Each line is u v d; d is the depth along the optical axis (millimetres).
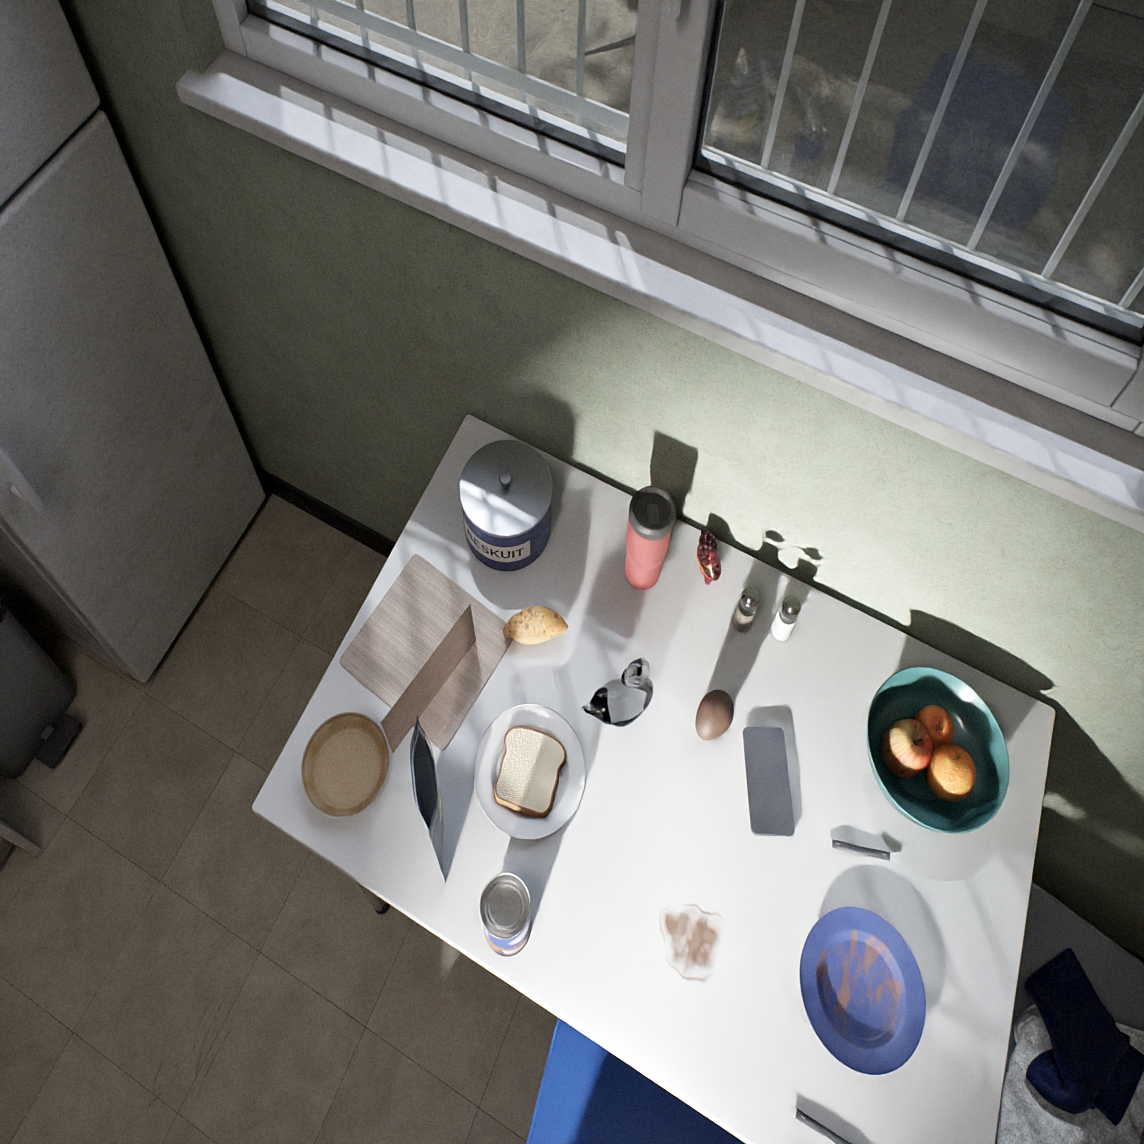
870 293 1141
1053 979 1511
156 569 2078
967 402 1142
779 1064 1207
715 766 1392
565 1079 1427
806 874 1319
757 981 1253
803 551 1508
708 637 1491
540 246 1262
